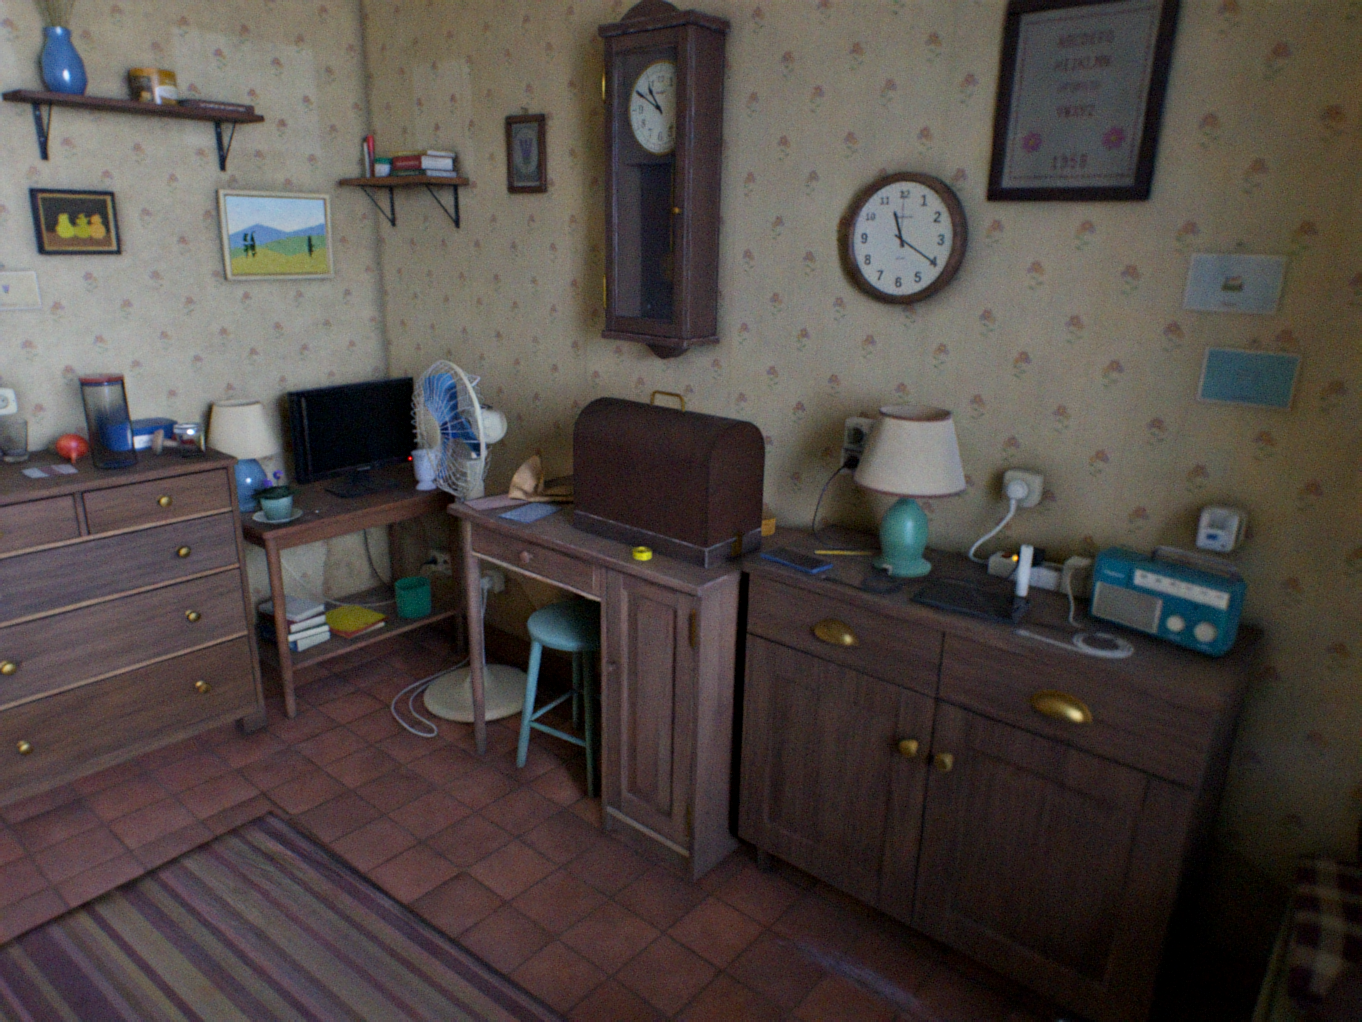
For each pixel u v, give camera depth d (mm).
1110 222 1711
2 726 2258
